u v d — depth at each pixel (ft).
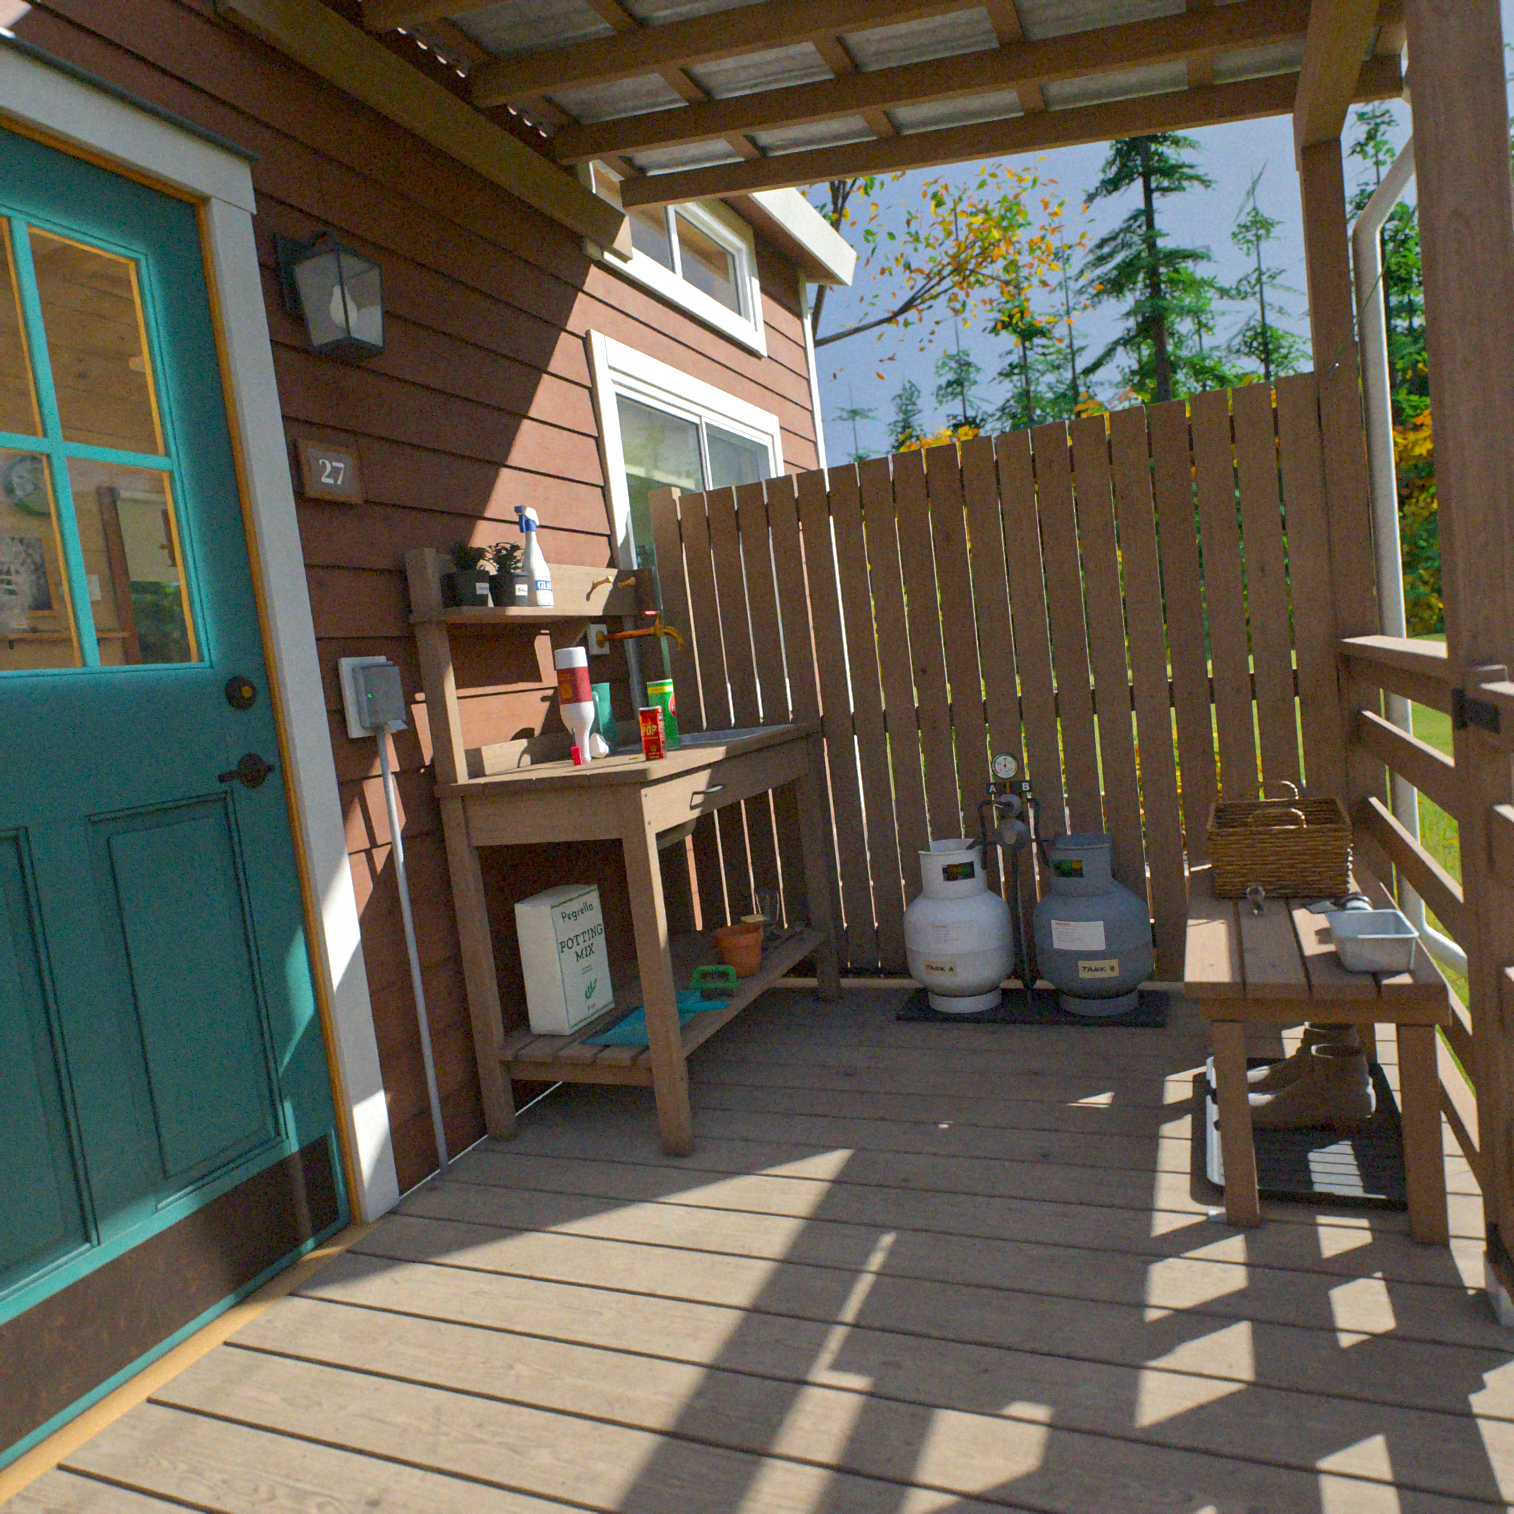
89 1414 5.404
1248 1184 5.838
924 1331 5.303
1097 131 9.462
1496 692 4.082
